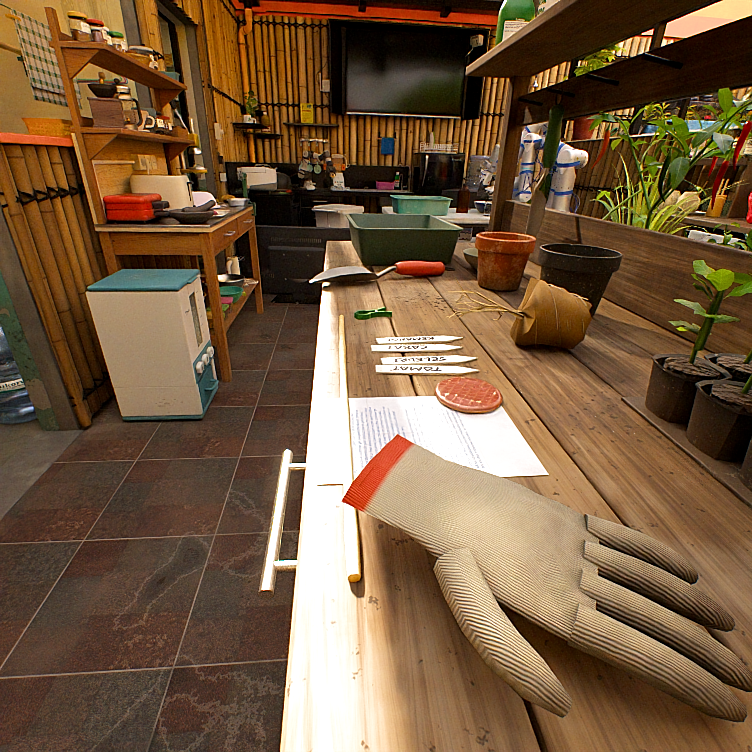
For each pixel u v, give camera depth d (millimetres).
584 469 332
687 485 316
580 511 289
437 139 5487
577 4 600
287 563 346
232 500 1463
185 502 1448
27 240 1456
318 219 4648
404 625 214
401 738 171
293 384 2240
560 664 199
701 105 4750
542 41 782
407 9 4780
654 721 178
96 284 1608
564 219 903
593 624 180
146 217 1846
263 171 4194
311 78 5061
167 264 2718
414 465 245
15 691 915
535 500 238
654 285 650
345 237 3321
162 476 1563
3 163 1347
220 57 4032
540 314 510
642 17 639
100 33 1623
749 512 292
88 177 1733
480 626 174
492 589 193
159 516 1387
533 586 195
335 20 4605
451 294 773
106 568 1204
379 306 695
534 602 191
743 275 372
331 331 586
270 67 4999
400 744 169
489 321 643
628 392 448
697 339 369
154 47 2528
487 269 790
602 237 775
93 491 1481
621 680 193
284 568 344
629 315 691
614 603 192
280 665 985
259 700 919
